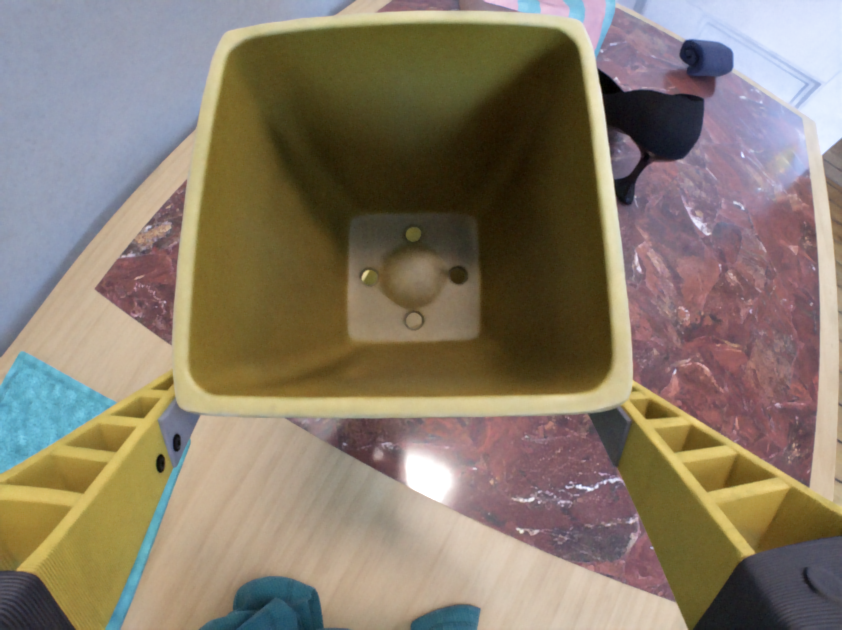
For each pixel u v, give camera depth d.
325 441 0.317
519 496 0.319
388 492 0.310
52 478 0.062
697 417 0.364
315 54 0.102
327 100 0.121
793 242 0.482
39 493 0.053
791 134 0.597
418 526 0.303
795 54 0.673
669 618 0.290
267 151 0.121
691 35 0.765
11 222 0.289
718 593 0.052
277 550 0.282
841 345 1.433
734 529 0.053
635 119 0.378
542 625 0.282
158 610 0.249
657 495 0.073
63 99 0.283
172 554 0.268
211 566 0.270
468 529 0.307
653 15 0.772
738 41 0.726
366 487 0.310
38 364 0.298
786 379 0.395
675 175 0.486
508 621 0.281
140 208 0.375
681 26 0.758
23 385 0.289
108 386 0.307
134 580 0.251
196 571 0.266
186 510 0.282
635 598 0.296
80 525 0.050
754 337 0.409
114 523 0.059
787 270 0.459
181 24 0.353
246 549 0.279
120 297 0.336
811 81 0.698
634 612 0.291
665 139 0.355
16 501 0.052
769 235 0.477
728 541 0.052
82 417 0.290
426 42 0.100
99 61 0.295
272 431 0.316
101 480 0.058
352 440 0.320
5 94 0.244
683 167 0.496
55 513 0.053
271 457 0.308
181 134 0.445
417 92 0.119
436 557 0.296
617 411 0.089
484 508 0.313
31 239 0.314
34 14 0.238
